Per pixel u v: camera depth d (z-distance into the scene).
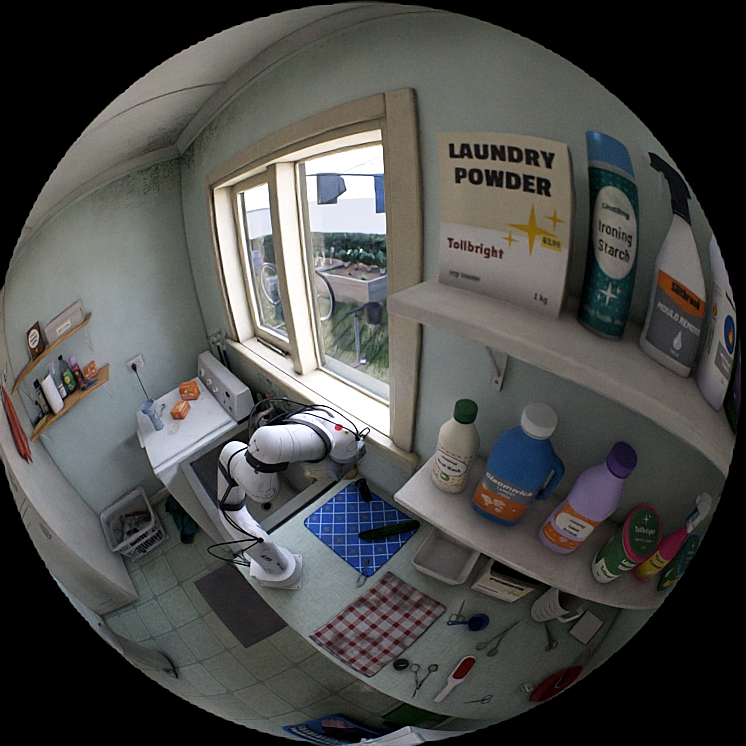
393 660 0.481
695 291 0.112
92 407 1.239
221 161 0.810
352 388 1.036
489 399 0.546
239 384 1.348
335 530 0.878
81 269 0.919
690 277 0.113
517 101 0.220
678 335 0.154
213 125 0.736
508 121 0.259
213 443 1.215
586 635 0.333
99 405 1.285
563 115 0.185
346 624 0.592
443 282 0.349
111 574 0.882
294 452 0.563
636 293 0.260
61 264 0.760
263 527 0.882
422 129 0.360
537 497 0.413
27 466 0.473
